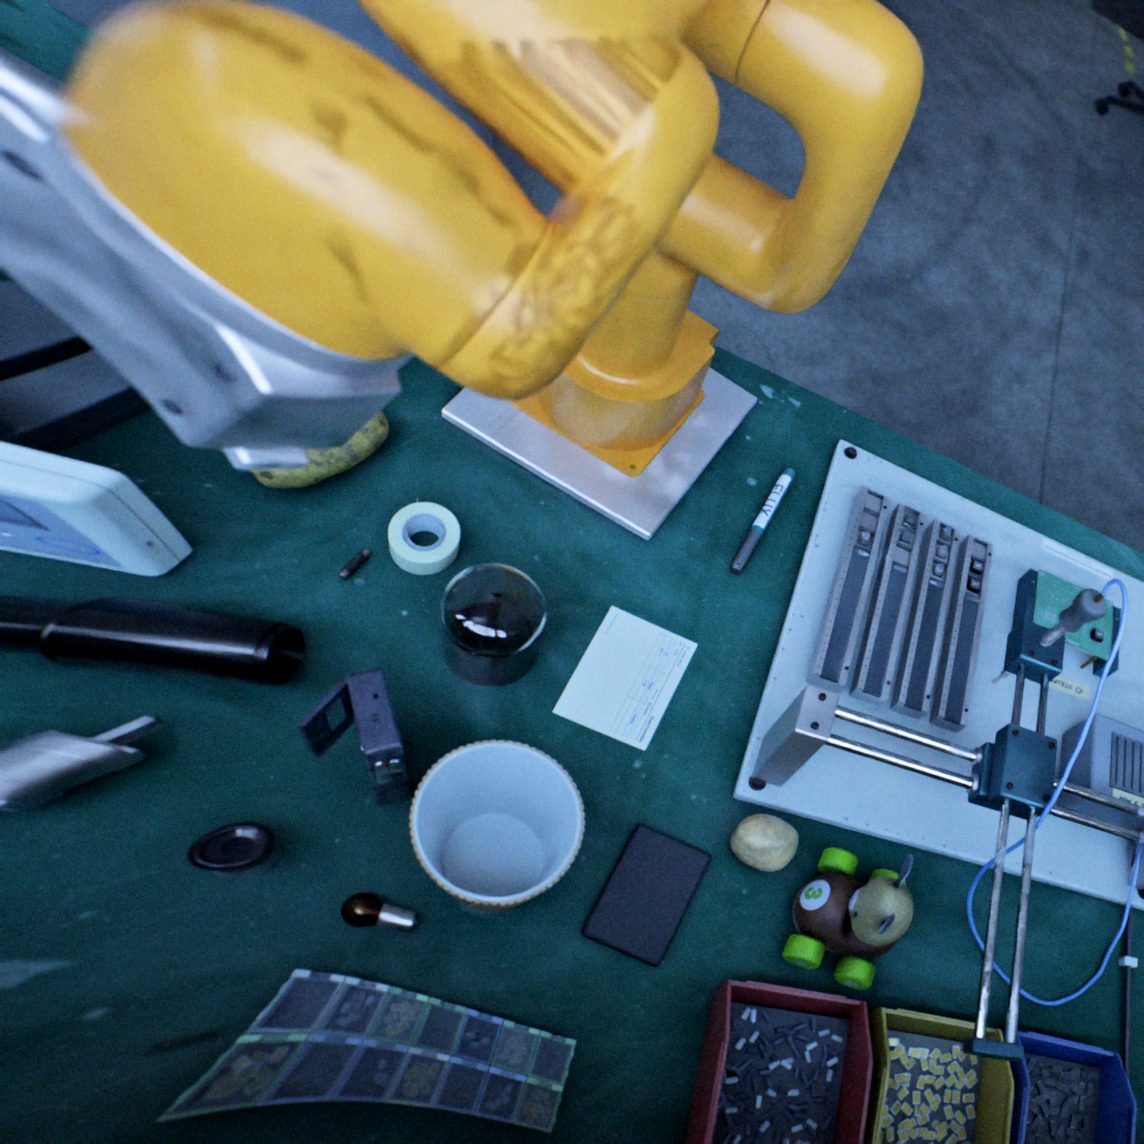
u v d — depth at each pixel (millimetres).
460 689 621
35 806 490
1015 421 2256
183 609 512
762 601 788
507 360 314
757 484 838
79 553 525
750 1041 613
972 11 3178
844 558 814
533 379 329
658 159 326
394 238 265
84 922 479
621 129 315
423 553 625
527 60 288
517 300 303
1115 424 2485
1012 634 757
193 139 251
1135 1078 788
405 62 1389
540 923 588
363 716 481
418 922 543
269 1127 473
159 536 529
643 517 748
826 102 429
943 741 690
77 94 272
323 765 546
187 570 554
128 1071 466
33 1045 463
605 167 323
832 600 787
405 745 583
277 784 528
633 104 312
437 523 640
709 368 851
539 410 729
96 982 473
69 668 516
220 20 253
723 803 694
